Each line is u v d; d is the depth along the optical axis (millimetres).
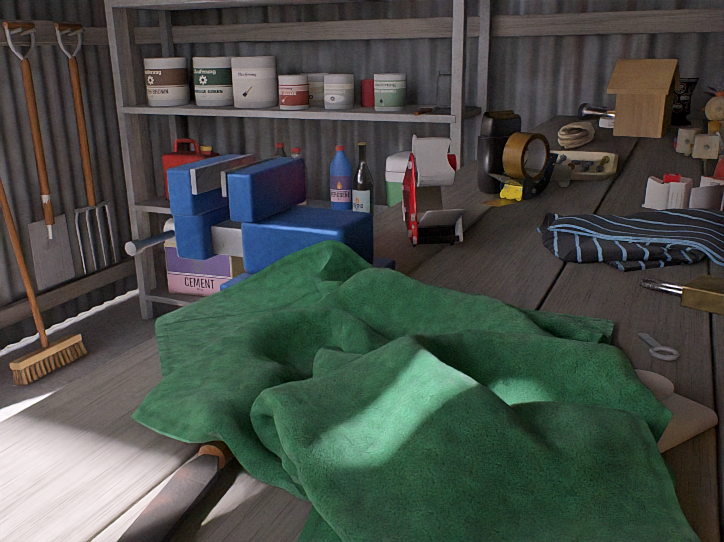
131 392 520
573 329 561
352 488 348
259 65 2605
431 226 852
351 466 361
